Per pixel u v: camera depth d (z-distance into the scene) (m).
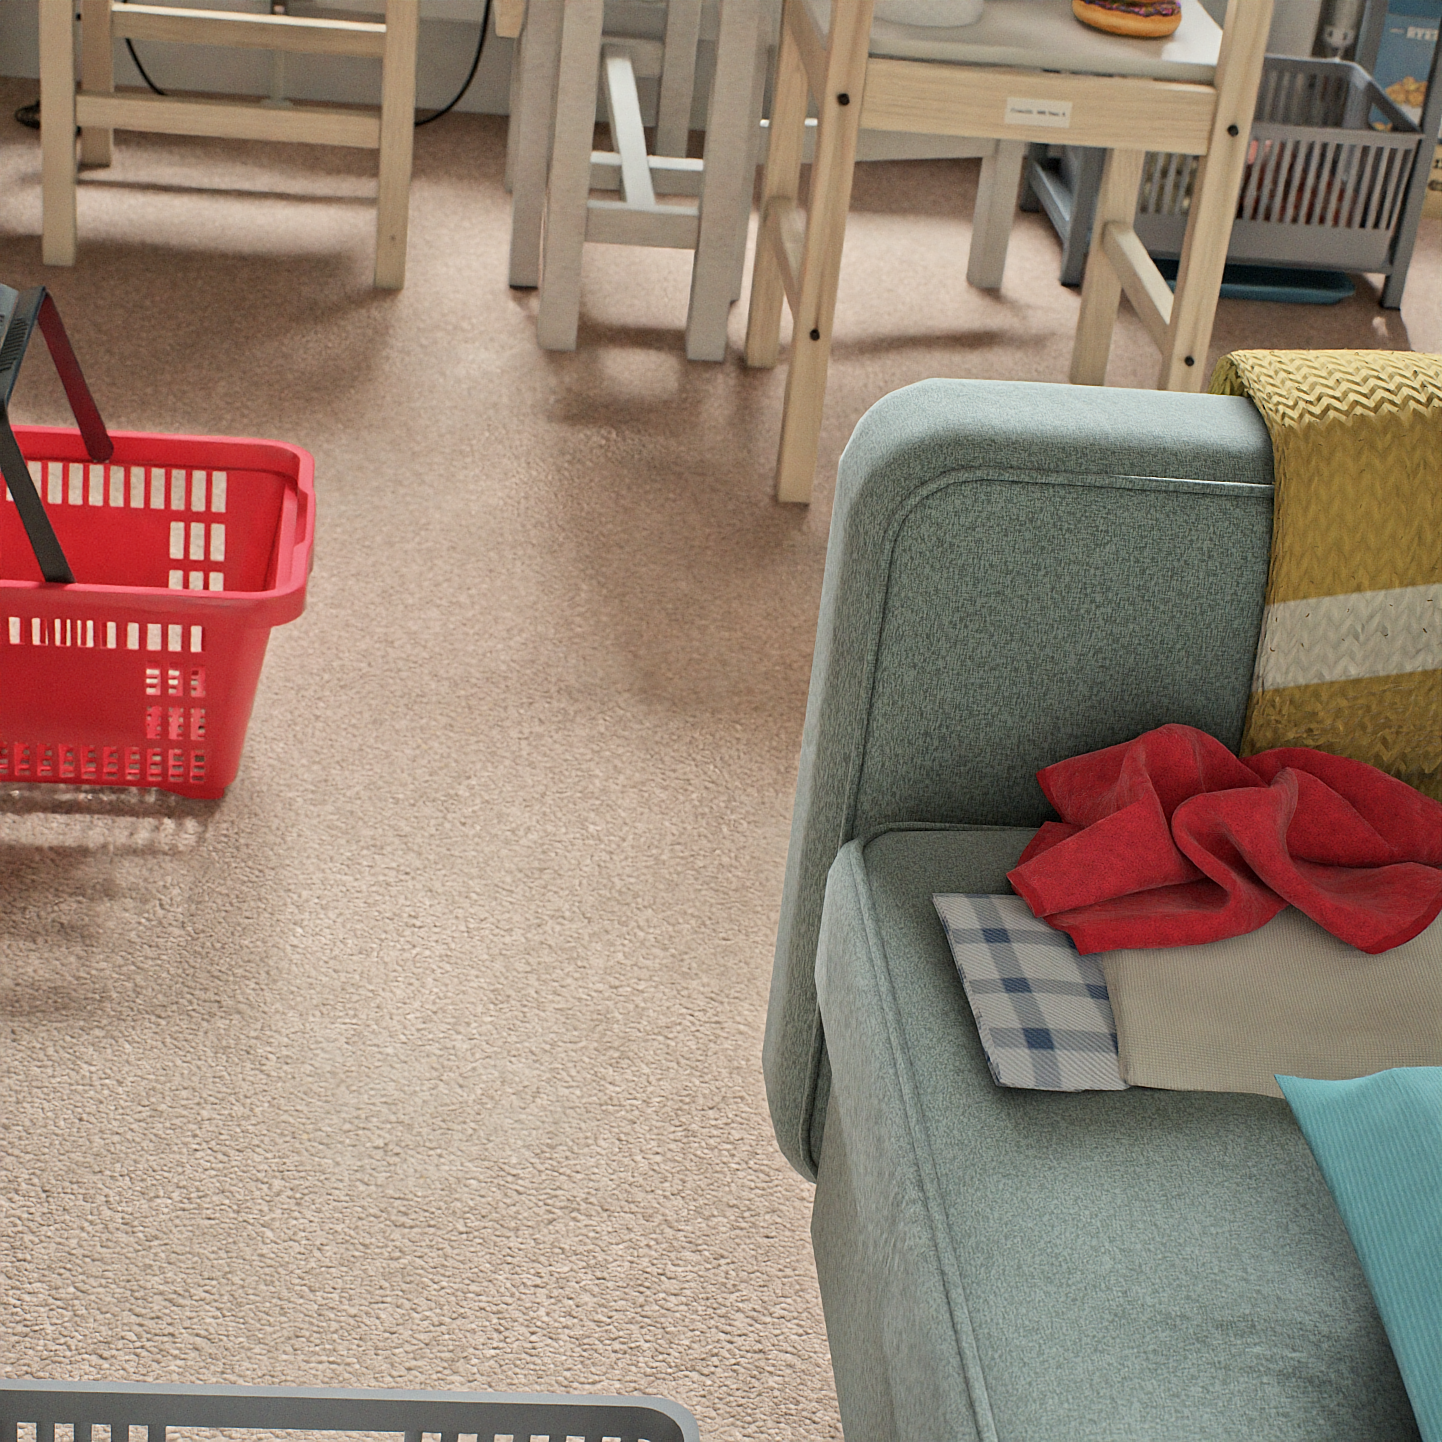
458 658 2.422
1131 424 1.397
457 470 2.770
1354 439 1.376
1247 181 3.557
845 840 1.452
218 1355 1.630
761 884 2.147
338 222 3.376
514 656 2.436
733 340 3.163
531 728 2.326
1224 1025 1.221
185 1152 1.791
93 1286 1.671
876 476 1.382
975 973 1.244
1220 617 1.388
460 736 2.302
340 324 3.083
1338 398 1.396
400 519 2.657
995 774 1.423
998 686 1.401
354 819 2.170
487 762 2.269
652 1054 1.937
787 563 2.659
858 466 1.408
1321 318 3.434
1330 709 1.405
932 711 1.407
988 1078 1.200
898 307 3.314
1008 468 1.365
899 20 2.656
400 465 2.767
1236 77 2.612
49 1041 1.880
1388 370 1.421
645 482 2.791
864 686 1.411
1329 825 1.364
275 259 3.242
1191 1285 1.072
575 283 3.044
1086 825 1.376
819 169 2.623
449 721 2.322
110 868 2.074
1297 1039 1.216
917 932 1.302
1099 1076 1.191
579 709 2.363
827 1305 1.459
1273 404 1.399
